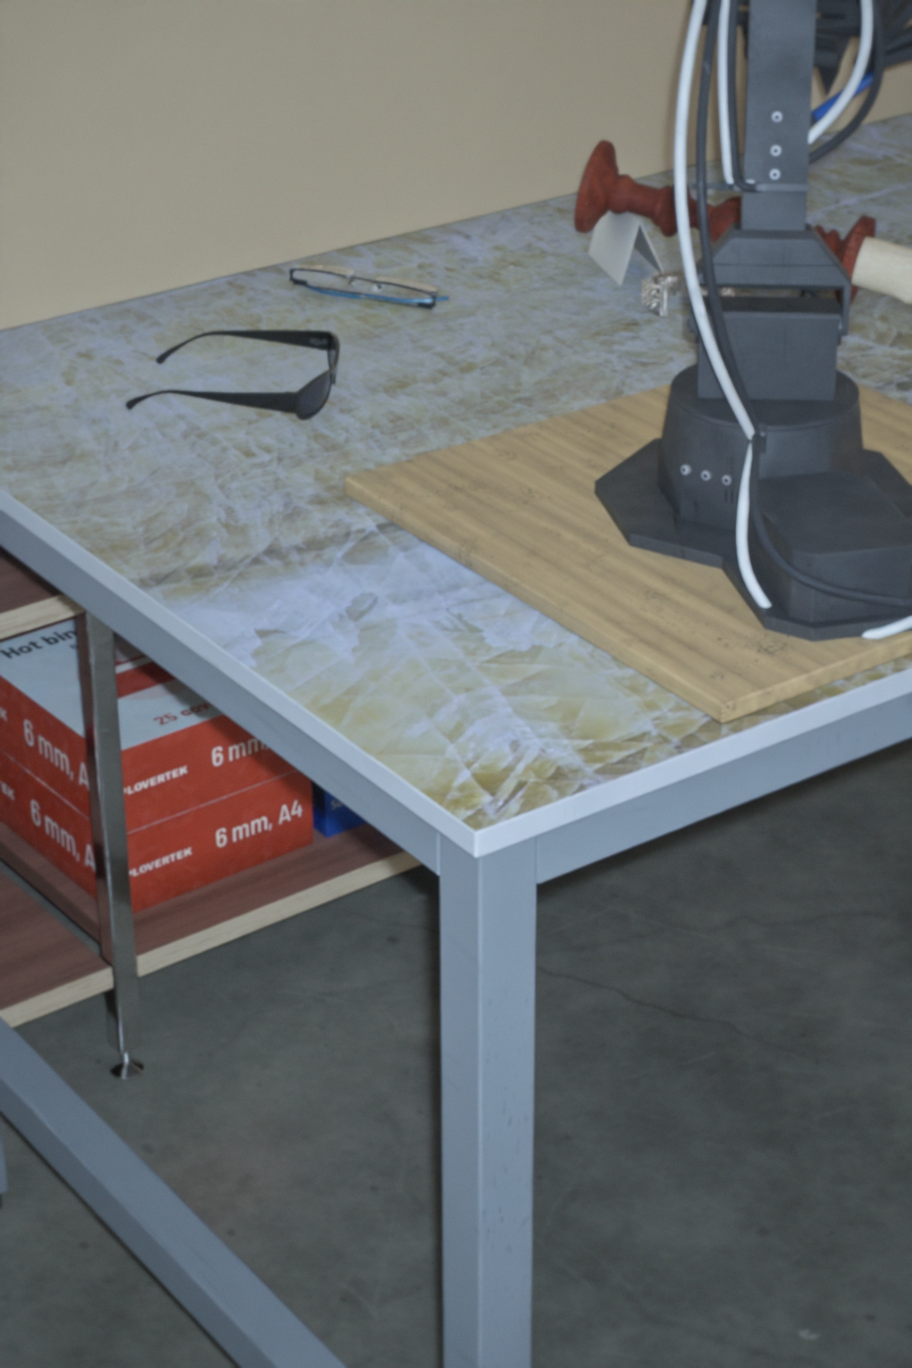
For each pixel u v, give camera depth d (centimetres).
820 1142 257.0
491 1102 164.1
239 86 223.5
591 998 277.3
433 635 173.6
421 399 206.9
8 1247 244.4
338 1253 243.5
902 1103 262.1
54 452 198.6
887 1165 254.0
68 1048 270.2
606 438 197.0
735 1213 248.1
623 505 185.0
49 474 195.2
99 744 248.1
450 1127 167.4
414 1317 236.2
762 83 174.6
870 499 174.9
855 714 169.8
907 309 222.8
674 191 223.6
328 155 231.1
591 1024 273.4
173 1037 271.8
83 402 206.6
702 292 225.2
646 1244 244.4
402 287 222.6
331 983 279.7
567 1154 255.5
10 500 192.4
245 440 200.3
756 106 175.1
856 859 299.9
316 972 281.5
